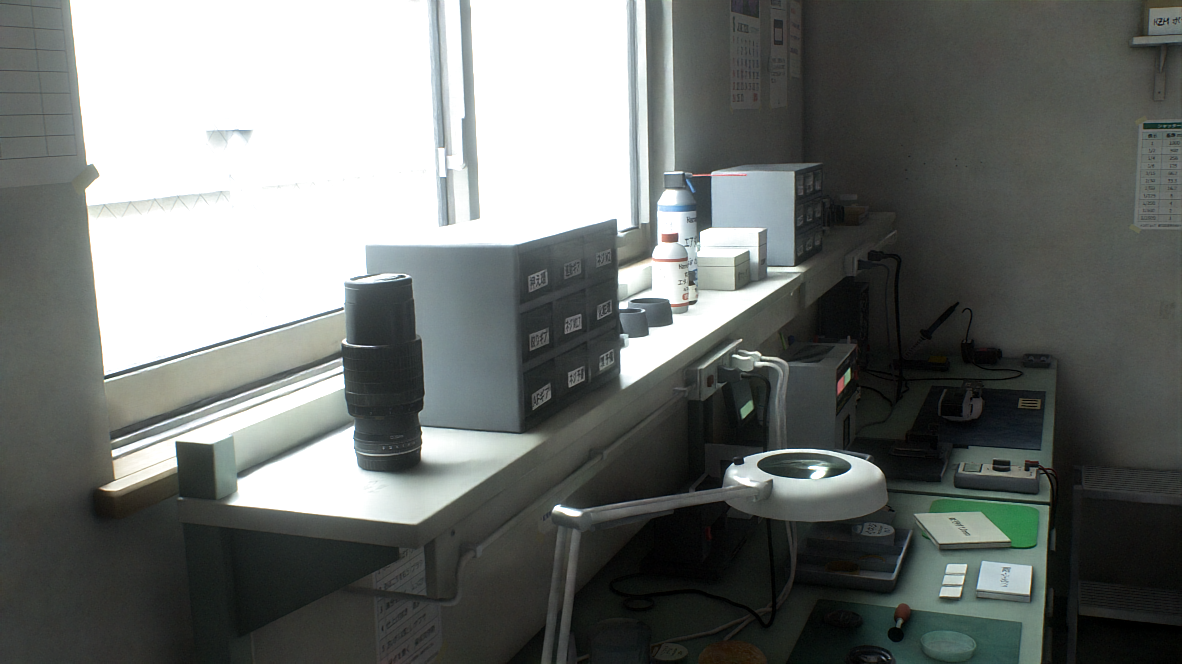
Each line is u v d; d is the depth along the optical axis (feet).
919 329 11.881
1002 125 11.268
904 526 7.035
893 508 7.354
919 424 9.214
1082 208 11.148
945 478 7.908
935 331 11.829
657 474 7.370
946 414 9.048
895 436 8.939
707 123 8.758
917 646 5.457
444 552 3.315
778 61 10.771
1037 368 11.049
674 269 6.180
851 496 4.203
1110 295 11.196
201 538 3.431
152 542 3.529
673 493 7.695
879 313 11.994
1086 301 11.280
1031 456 8.336
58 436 3.181
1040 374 10.805
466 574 3.445
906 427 9.178
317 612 4.005
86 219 3.242
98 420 3.311
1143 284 11.078
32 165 3.060
